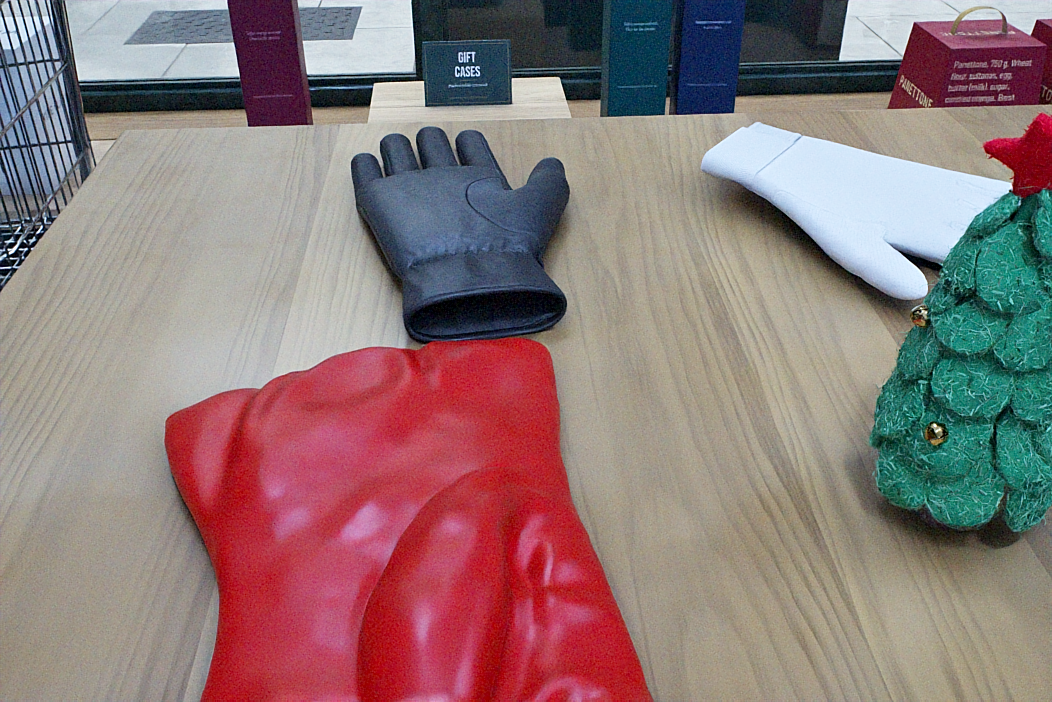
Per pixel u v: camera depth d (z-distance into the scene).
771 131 0.609
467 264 0.480
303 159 0.651
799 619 0.329
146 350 0.465
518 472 0.349
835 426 0.413
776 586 0.341
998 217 0.306
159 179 0.627
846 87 2.072
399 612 0.280
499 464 0.355
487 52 1.709
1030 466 0.327
